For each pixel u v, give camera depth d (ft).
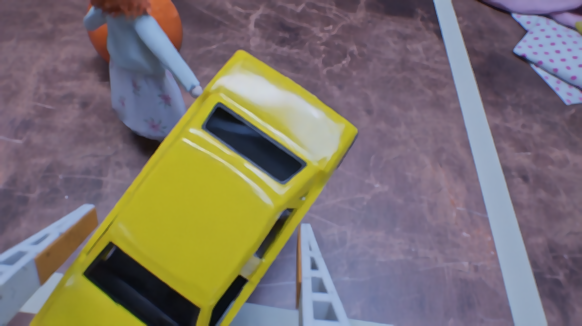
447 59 1.288
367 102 1.103
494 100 1.189
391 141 1.023
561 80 1.293
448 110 1.131
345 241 0.826
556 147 1.098
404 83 1.179
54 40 1.084
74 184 0.820
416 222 0.879
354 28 1.324
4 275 0.351
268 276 0.757
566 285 0.833
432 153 1.017
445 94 1.174
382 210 0.887
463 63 1.284
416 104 1.127
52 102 0.947
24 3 1.166
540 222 0.927
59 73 1.010
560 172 1.039
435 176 0.970
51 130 0.896
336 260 0.796
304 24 1.297
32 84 0.974
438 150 1.027
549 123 1.158
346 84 1.139
